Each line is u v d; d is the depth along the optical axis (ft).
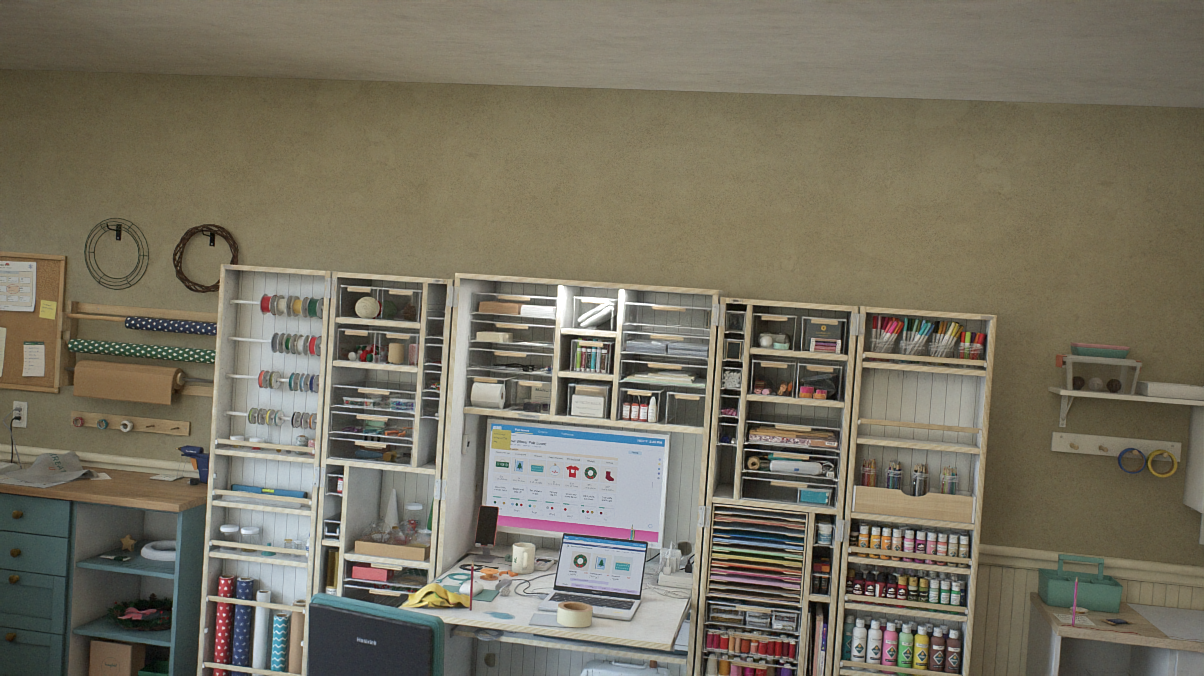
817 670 12.119
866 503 11.969
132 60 14.454
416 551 12.989
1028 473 13.300
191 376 15.297
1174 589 13.020
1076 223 13.159
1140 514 13.076
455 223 14.568
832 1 9.481
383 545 13.063
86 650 14.207
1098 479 13.156
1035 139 13.229
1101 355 12.666
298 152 14.958
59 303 15.594
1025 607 13.329
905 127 13.502
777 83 13.138
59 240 15.640
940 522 11.821
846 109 13.628
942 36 10.415
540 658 14.233
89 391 15.186
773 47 11.317
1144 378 13.046
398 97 14.687
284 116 14.988
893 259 13.551
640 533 13.552
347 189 14.837
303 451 13.156
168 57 14.077
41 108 15.661
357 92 14.791
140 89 15.375
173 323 15.032
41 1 11.453
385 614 9.363
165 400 14.980
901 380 12.214
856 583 12.031
